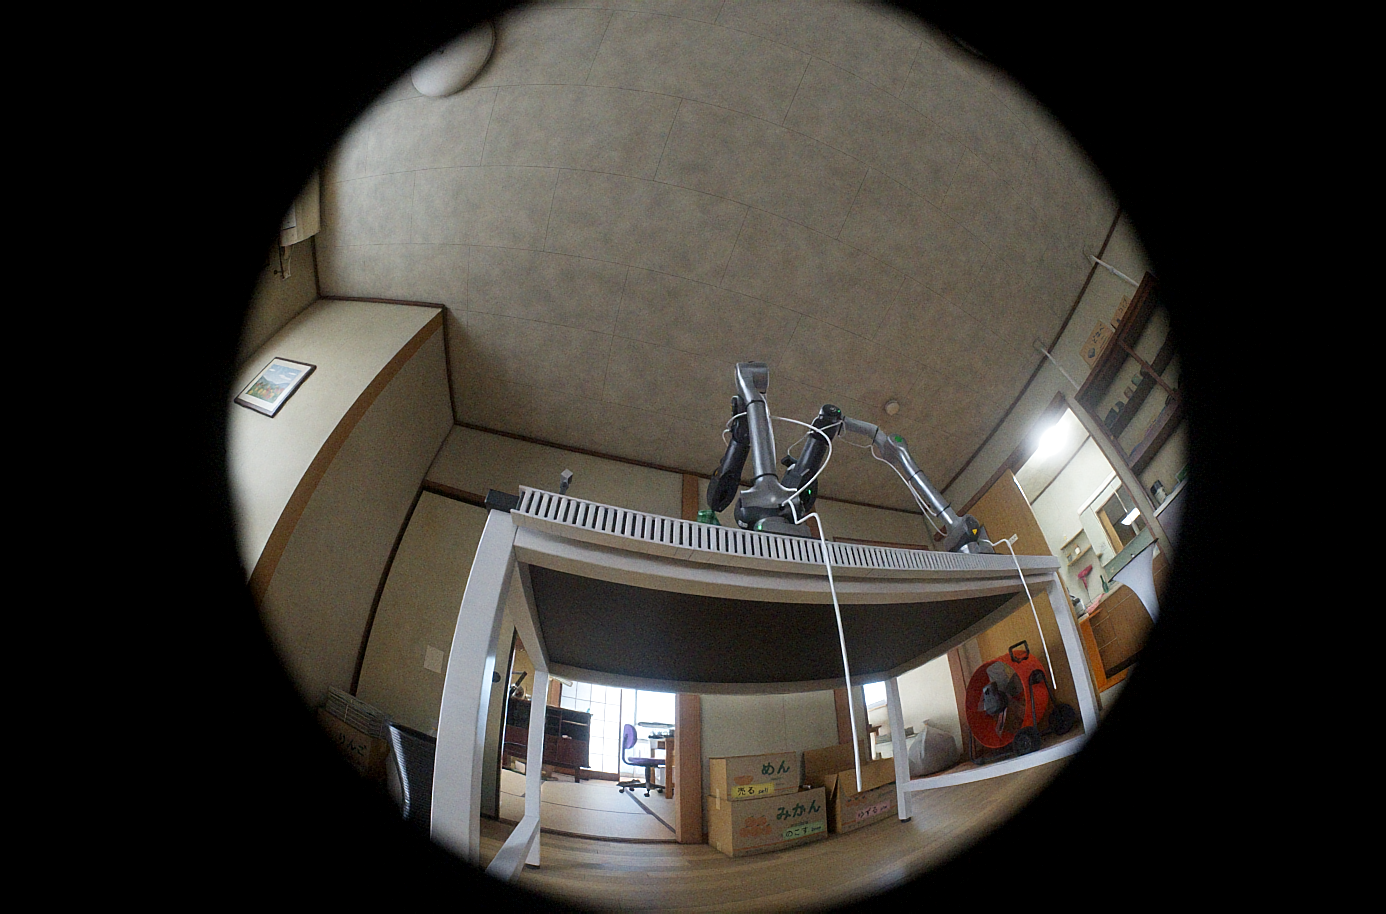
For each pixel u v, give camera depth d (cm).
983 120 95.9
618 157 131.0
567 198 142.8
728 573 52.1
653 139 125.8
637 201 147.7
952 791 97.2
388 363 131.0
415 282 158.6
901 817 83.3
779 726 158.9
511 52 78.5
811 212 151.6
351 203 108.9
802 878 51.7
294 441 81.9
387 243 136.2
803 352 207.0
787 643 87.2
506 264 162.6
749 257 169.4
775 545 53.4
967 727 168.1
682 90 108.1
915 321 189.7
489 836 60.9
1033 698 110.6
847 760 143.1
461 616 34.7
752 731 154.2
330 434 93.8
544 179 133.9
